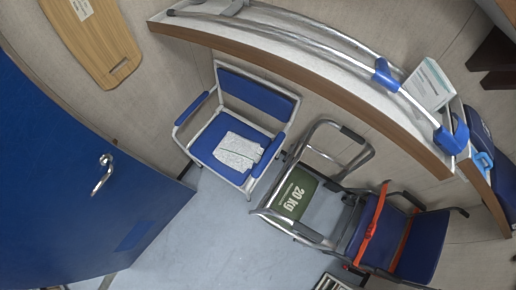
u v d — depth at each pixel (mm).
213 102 1287
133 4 388
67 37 253
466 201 464
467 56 186
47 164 264
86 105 454
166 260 1174
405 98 286
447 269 391
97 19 307
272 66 374
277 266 1177
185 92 950
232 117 1148
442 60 269
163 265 1153
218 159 998
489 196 168
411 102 278
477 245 268
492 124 200
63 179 332
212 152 1045
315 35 431
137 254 1104
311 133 815
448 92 203
